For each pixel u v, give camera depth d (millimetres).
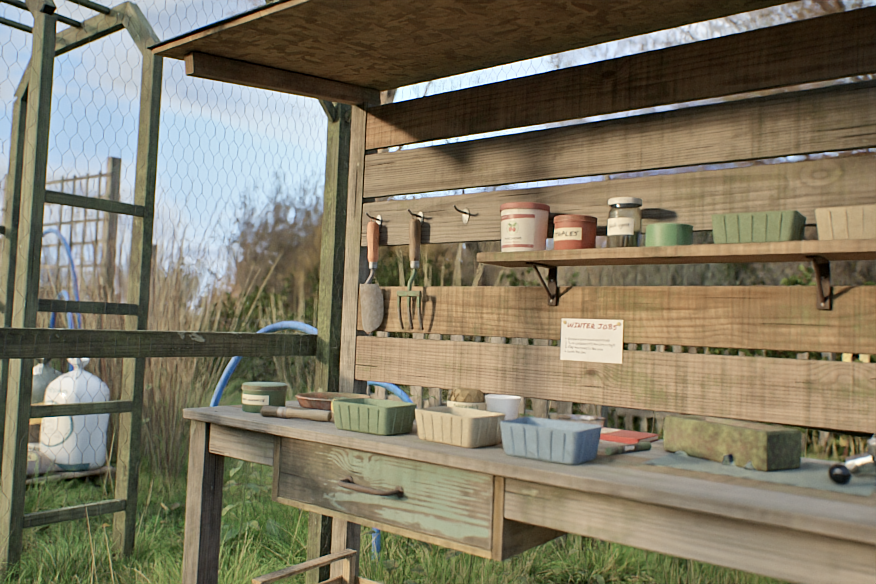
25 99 3682
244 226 22012
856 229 1246
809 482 1127
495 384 1807
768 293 1439
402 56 1834
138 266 2896
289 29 1577
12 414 2548
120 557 2841
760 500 992
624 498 1069
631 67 1643
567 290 1704
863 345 1335
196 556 1696
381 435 1437
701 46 1551
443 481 1298
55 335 1732
